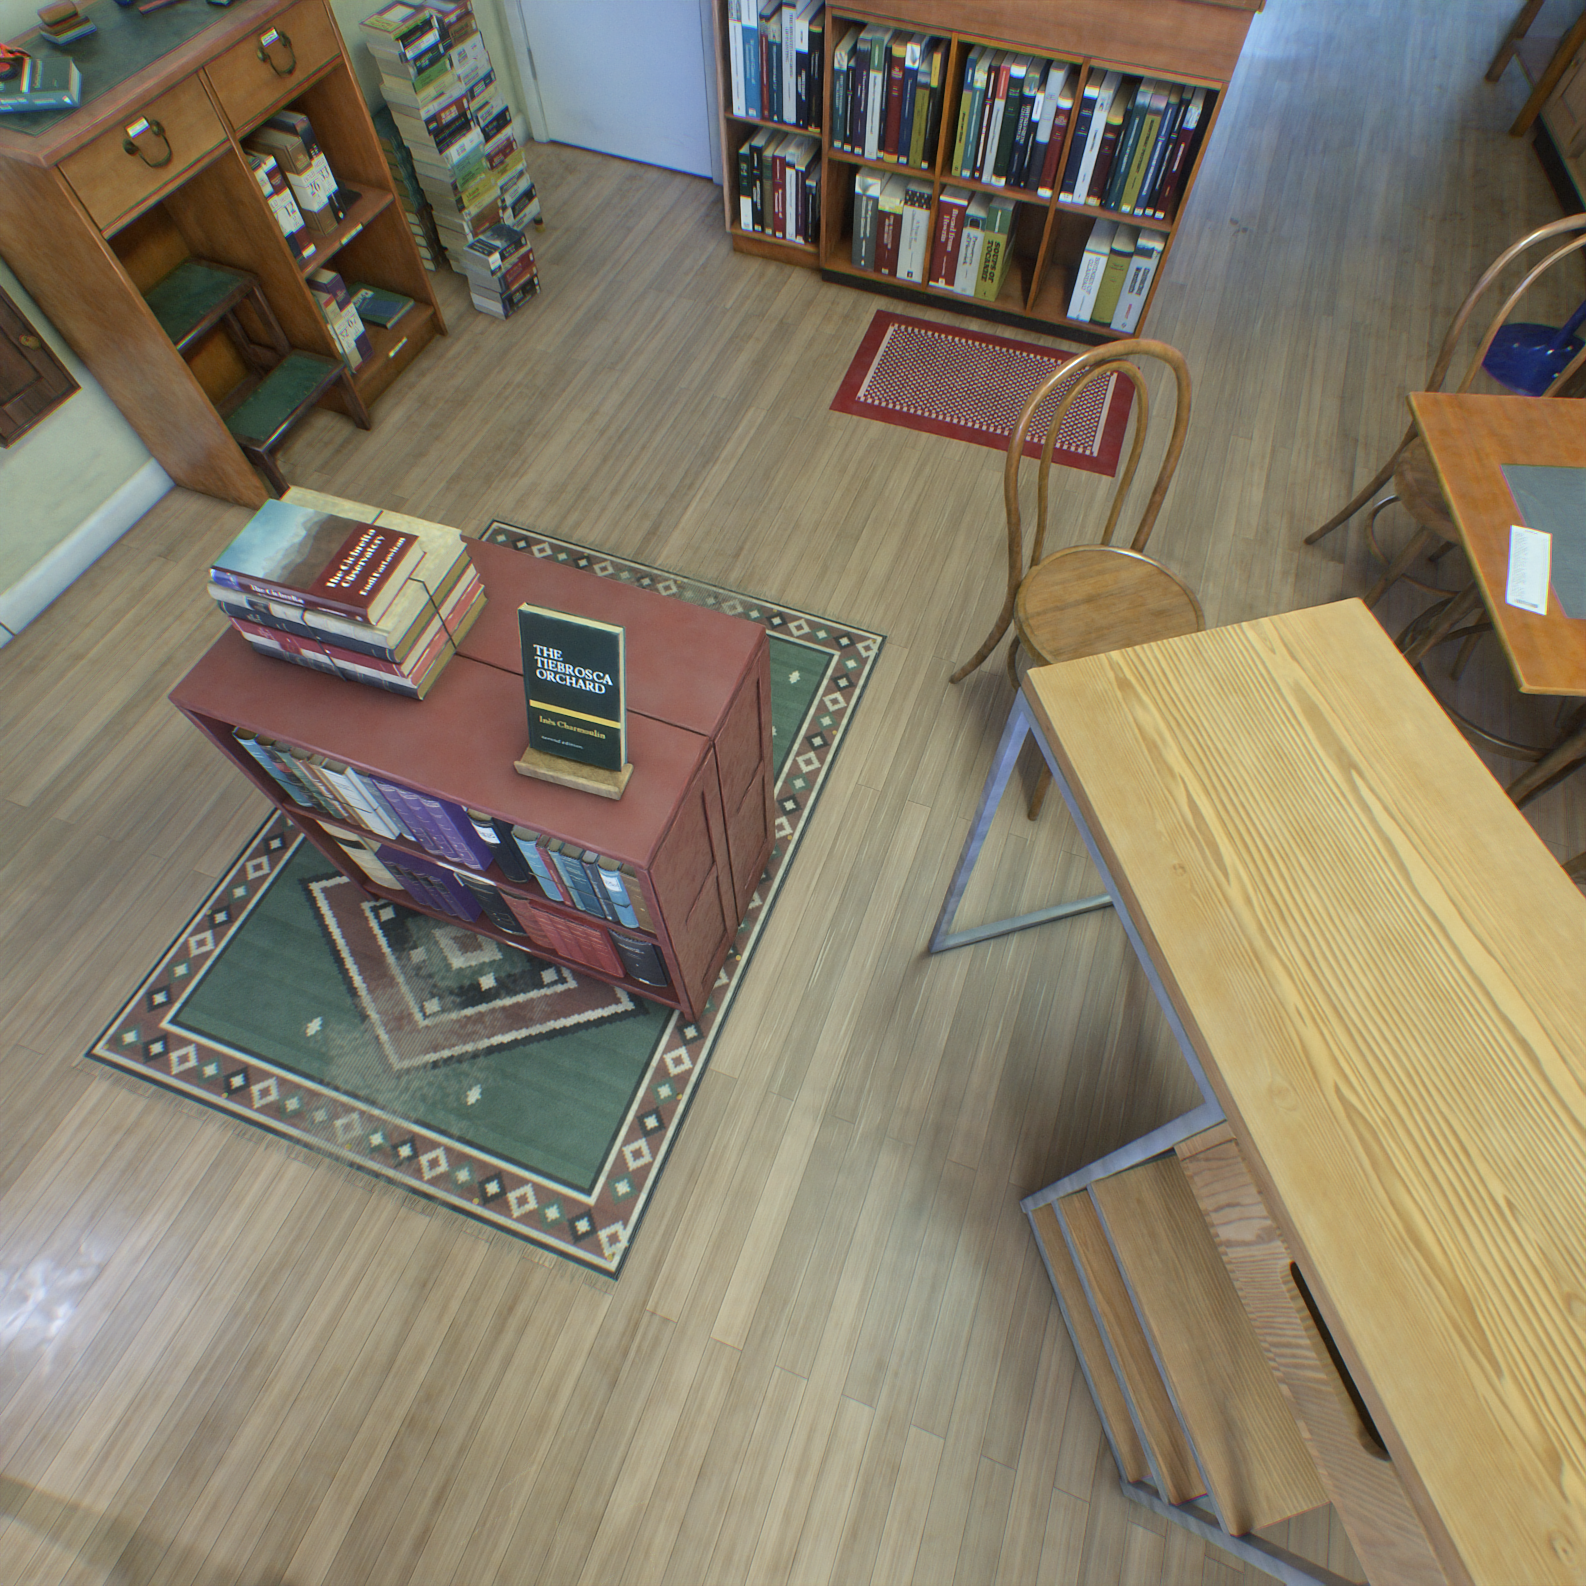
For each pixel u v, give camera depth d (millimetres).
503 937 1933
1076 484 2778
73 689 2323
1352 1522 888
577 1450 1576
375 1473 1556
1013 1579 1506
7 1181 1766
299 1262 1707
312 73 2324
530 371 2976
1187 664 1195
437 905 1931
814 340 3091
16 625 2396
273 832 2135
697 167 3544
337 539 1306
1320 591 2589
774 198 3111
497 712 1392
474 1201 1758
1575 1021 972
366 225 2798
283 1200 1757
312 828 1770
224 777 2209
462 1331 1658
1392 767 1124
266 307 2537
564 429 2844
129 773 2208
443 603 1377
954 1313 1689
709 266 3285
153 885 2068
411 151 2917
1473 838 1077
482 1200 1760
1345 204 3576
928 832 2181
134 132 1981
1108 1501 1559
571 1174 1787
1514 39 3923
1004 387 2983
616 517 2664
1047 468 1793
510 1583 1490
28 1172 1774
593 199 3476
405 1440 1578
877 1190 1790
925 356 3052
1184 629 1915
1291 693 1176
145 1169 1780
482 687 1414
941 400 2944
